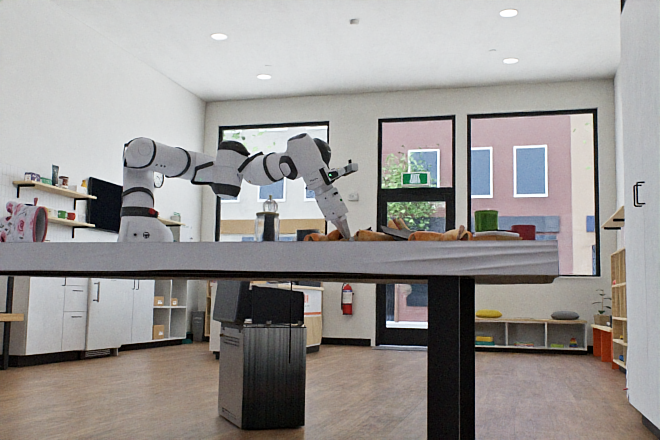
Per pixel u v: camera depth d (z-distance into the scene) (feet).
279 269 6.770
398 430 11.072
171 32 26.641
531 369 22.100
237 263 6.888
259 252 6.846
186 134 33.786
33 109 23.135
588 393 16.250
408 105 33.257
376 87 32.973
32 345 20.053
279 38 27.047
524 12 24.228
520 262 6.221
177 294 31.468
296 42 27.431
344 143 33.843
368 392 15.691
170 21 25.587
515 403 14.367
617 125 29.908
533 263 6.189
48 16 23.917
